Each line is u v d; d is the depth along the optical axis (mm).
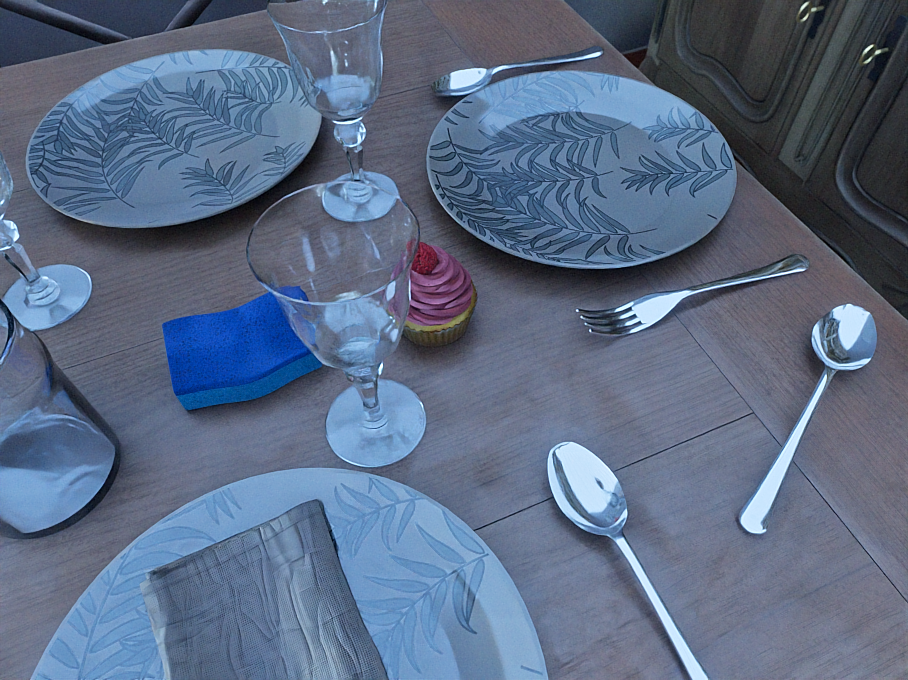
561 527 413
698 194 573
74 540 414
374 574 391
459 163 605
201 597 373
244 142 638
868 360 467
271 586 378
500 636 361
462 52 738
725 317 509
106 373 489
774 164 1445
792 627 376
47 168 604
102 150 635
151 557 388
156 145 638
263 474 412
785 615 380
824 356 478
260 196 602
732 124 1507
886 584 389
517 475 434
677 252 520
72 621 363
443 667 360
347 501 409
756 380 474
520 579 395
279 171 594
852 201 1278
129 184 604
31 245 571
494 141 631
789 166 1408
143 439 456
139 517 422
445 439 451
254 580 381
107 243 570
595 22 1870
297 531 388
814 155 1339
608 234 554
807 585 389
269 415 465
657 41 1658
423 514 398
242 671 354
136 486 435
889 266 1262
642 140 627
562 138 632
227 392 459
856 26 1163
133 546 387
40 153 613
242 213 589
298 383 481
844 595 386
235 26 781
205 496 404
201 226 581
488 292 529
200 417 465
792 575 393
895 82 1127
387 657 364
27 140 659
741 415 458
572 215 568
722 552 402
